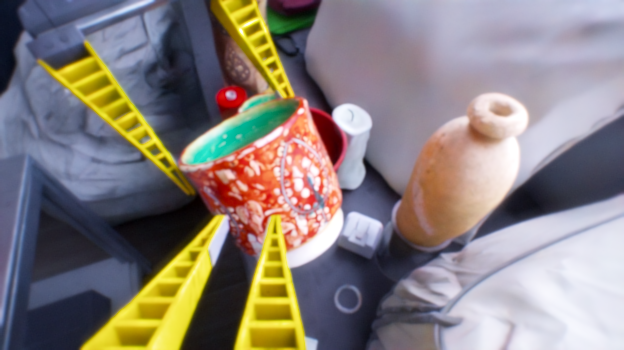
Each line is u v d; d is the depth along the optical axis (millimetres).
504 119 186
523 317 170
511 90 288
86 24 199
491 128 188
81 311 818
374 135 441
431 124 365
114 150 1016
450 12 327
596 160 351
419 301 240
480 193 211
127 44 796
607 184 347
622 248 181
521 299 175
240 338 96
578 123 270
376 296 368
